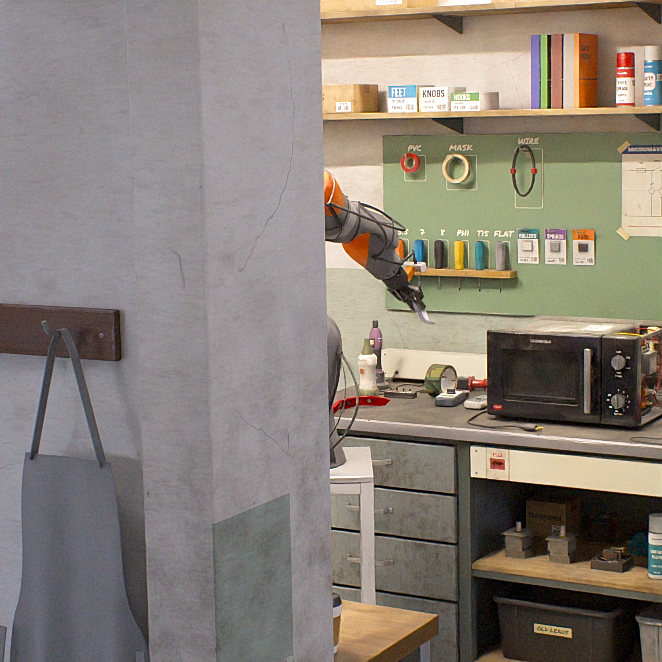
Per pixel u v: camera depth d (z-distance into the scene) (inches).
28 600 99.64
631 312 204.37
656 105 192.27
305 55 90.18
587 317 200.16
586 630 186.02
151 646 87.66
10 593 103.22
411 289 189.09
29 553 98.94
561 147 206.24
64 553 97.51
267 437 88.72
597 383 184.35
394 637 115.62
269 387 88.63
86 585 96.87
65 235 97.01
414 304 191.61
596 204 204.85
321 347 93.50
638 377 182.36
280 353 89.47
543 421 190.57
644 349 185.18
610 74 202.29
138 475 96.58
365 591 170.29
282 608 91.13
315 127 91.57
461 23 211.28
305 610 93.45
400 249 218.16
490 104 204.23
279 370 89.47
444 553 190.29
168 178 82.94
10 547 102.69
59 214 97.03
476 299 215.25
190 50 81.20
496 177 211.42
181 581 86.01
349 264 225.28
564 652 188.02
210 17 81.71
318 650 95.07
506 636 191.43
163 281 83.98
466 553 189.53
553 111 195.18
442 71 214.06
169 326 84.17
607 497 210.07
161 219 83.52
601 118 203.65
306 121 90.65
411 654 119.68
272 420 89.09
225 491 85.25
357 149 222.20
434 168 215.86
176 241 83.21
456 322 217.93
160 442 85.49
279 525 90.35
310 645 94.19
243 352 86.10
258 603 88.80
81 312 96.26
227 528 85.61
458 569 190.59
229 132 83.79
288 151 89.10
